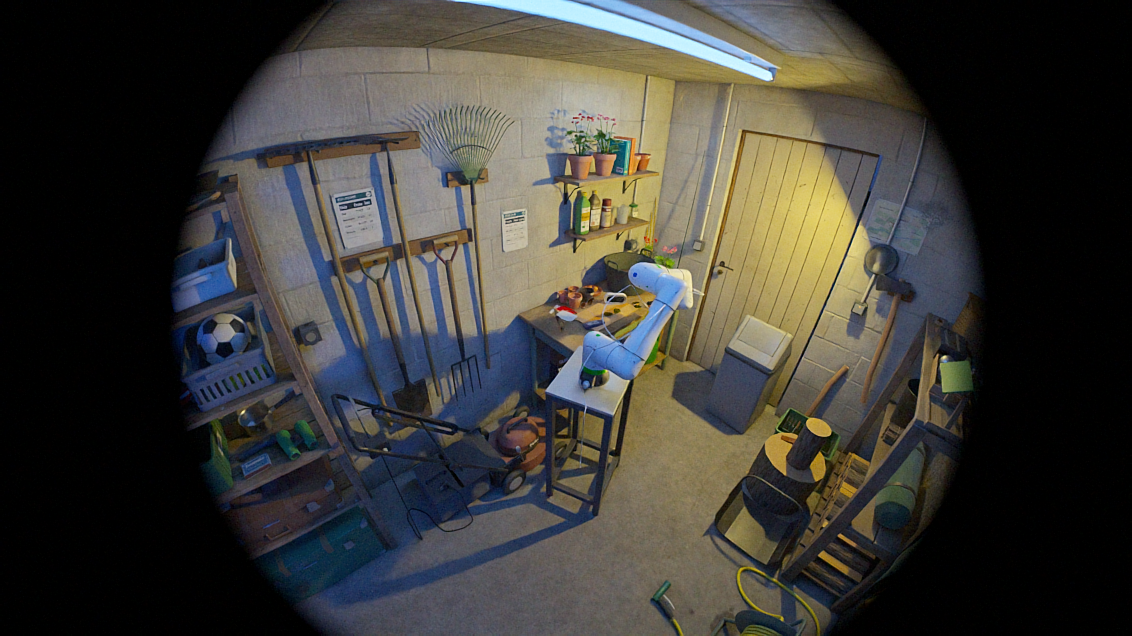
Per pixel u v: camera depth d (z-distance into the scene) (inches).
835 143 74.19
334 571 61.14
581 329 86.89
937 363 49.58
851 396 90.38
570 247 95.39
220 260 41.83
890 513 50.27
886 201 70.57
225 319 42.31
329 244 53.27
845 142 72.59
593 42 46.69
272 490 51.80
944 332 55.77
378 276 63.15
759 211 95.94
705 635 59.31
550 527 77.69
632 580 68.49
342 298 60.13
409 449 85.29
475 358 85.07
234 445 49.05
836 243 84.27
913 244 69.20
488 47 53.29
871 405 86.98
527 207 80.04
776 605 63.29
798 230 90.11
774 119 81.90
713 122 93.18
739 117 87.70
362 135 51.65
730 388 100.77
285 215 48.69
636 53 53.89
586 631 60.08
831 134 74.09
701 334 124.47
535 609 63.02
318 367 61.71
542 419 104.96
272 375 42.65
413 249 64.91
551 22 35.58
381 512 77.23
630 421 105.91
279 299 52.67
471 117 62.58
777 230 94.16
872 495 49.28
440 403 86.38
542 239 87.34
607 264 99.66
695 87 92.84
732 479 89.87
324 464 57.59
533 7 18.63
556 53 58.93
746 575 69.06
